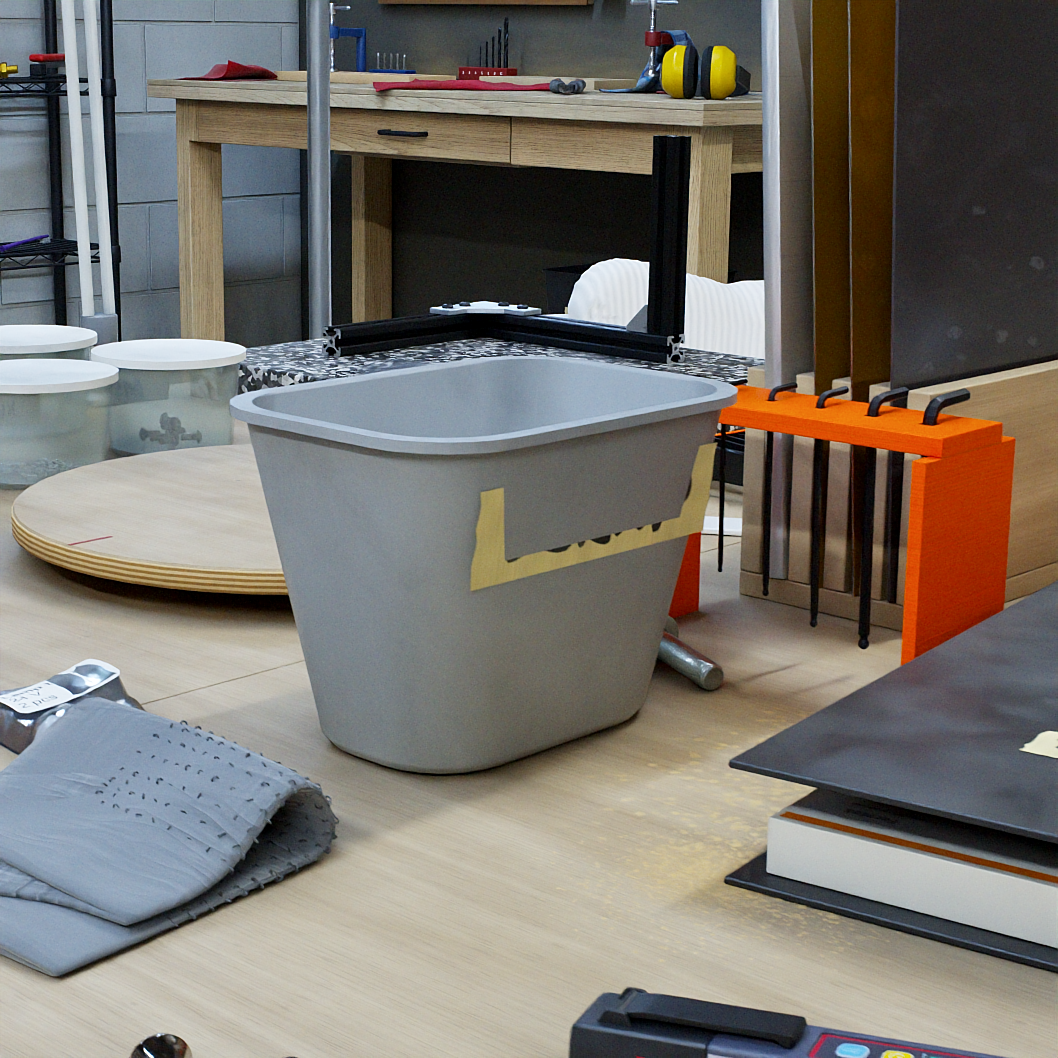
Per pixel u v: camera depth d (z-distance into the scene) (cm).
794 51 96.2
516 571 74.2
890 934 63.9
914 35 92.0
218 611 97.7
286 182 518.5
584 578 77.2
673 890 66.9
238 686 86.8
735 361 153.9
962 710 71.6
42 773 71.6
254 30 503.4
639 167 371.2
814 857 66.4
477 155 396.9
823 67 94.8
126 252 486.9
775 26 95.2
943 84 94.1
